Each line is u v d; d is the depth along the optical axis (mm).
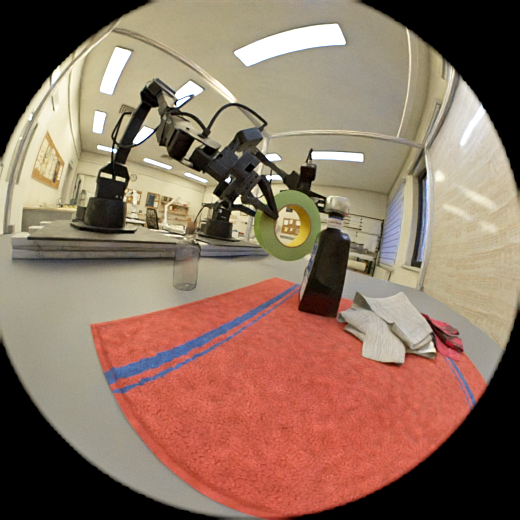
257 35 592
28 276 59
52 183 1209
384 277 2453
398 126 1243
